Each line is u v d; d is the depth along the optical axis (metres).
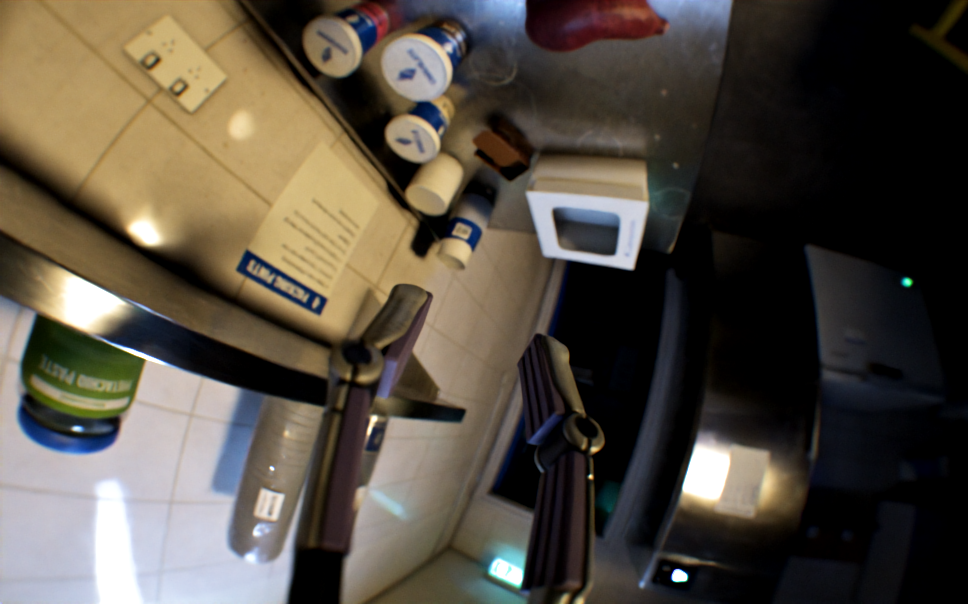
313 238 0.496
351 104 0.455
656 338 3.133
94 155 0.142
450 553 1.475
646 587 0.623
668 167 0.363
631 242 0.440
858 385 0.493
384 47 0.347
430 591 1.018
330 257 0.541
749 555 0.482
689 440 0.899
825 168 0.552
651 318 2.715
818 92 0.377
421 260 0.808
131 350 0.089
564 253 0.568
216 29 0.214
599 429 0.059
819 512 0.590
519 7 0.237
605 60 0.262
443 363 1.026
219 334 0.153
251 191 0.366
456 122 0.471
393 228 0.685
